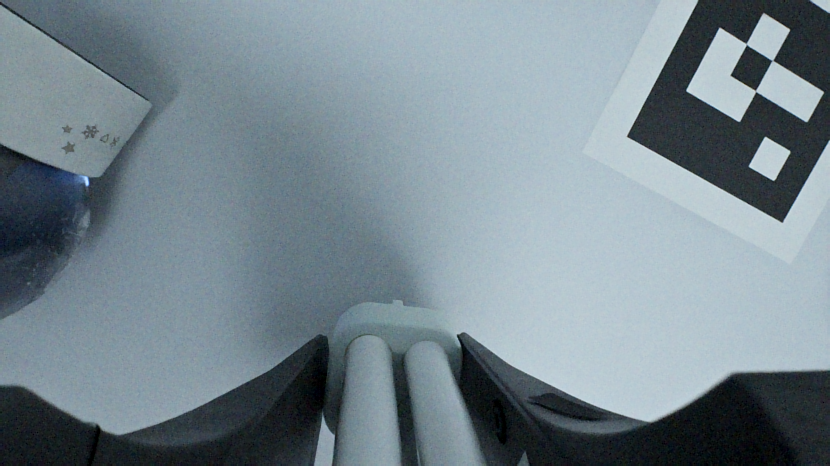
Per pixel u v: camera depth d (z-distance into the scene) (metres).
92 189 0.145
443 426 0.084
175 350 0.155
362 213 0.155
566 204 0.161
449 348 0.125
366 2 0.145
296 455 0.102
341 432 0.082
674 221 0.166
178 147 0.146
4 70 0.094
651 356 0.173
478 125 0.154
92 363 0.153
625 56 0.156
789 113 0.164
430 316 0.131
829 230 0.172
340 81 0.148
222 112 0.146
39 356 0.151
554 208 0.161
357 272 0.157
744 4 0.157
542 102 0.155
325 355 0.136
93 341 0.152
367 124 0.151
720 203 0.166
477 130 0.154
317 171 0.151
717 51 0.158
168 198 0.148
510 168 0.157
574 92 0.156
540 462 0.070
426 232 0.158
